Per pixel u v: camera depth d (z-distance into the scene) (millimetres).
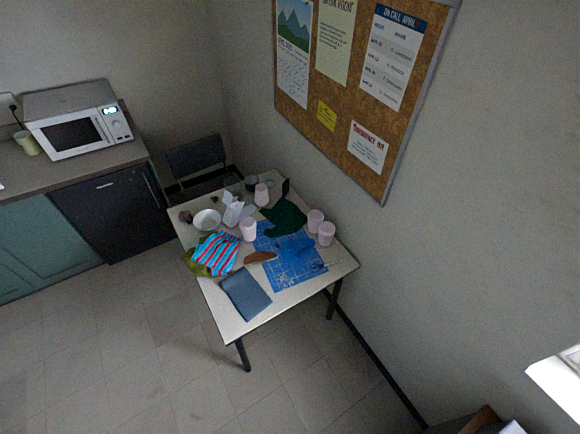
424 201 1002
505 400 1040
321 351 1929
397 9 806
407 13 786
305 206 1788
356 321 1886
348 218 1478
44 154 1827
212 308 1356
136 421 1679
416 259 1152
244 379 1818
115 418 1687
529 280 794
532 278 785
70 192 1760
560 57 573
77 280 2256
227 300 1382
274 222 1697
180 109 2389
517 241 780
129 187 1939
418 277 1184
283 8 1251
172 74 2190
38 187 1634
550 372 897
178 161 2071
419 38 783
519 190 727
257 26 1529
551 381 882
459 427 1152
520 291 829
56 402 1739
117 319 2059
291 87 1440
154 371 1845
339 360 1895
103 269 2321
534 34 592
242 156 2677
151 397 1754
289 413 1707
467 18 682
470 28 684
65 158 1804
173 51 2096
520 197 731
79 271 2187
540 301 791
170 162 2043
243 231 1533
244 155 2611
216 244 1538
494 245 842
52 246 1951
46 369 1853
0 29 1609
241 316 1332
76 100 1738
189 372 1842
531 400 945
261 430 1654
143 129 2339
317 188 1643
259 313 1342
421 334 1320
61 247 1990
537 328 829
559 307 755
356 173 1251
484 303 952
